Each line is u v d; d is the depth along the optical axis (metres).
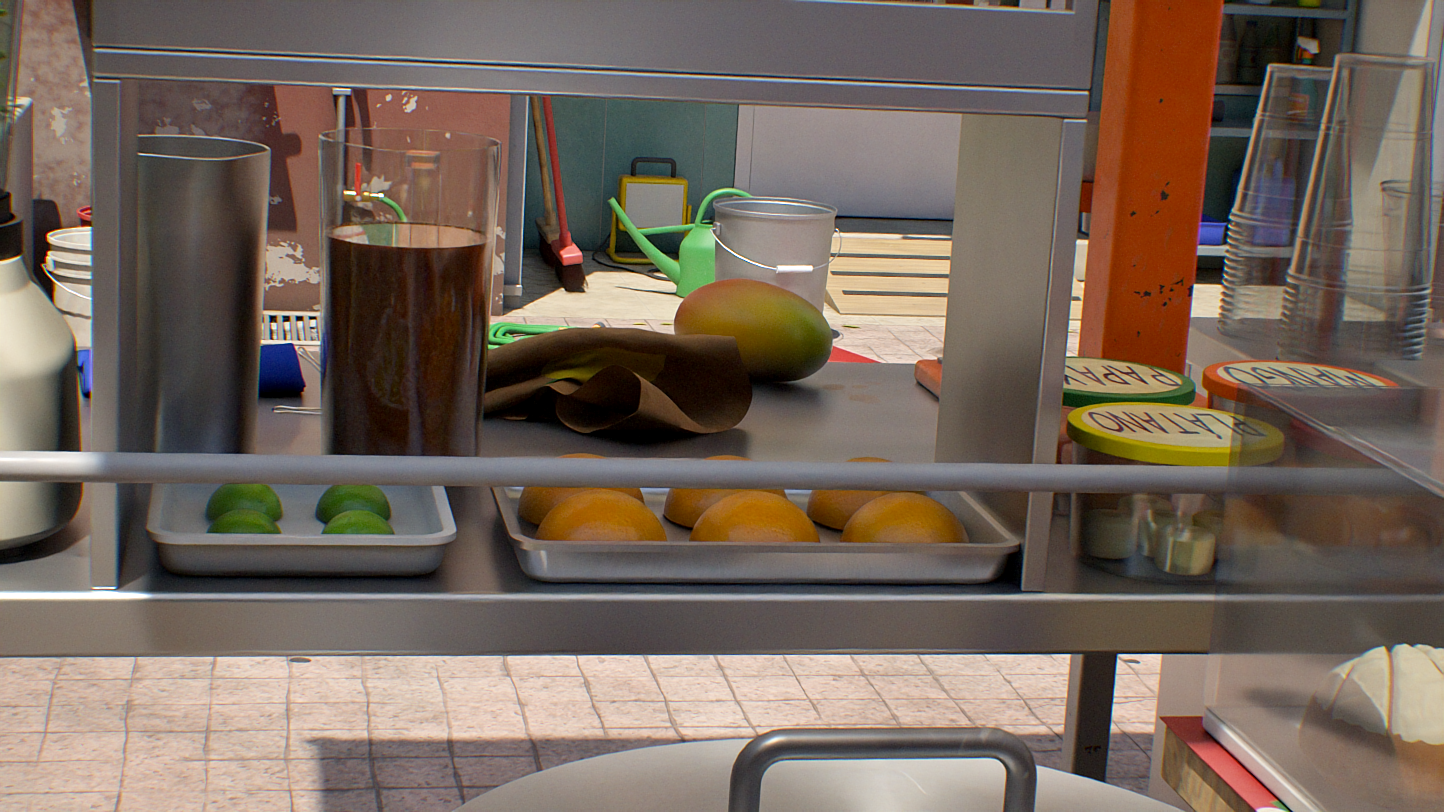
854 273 6.852
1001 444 1.357
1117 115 1.613
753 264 5.963
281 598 1.241
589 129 7.299
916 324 6.486
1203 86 1.600
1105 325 1.631
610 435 1.622
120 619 1.228
